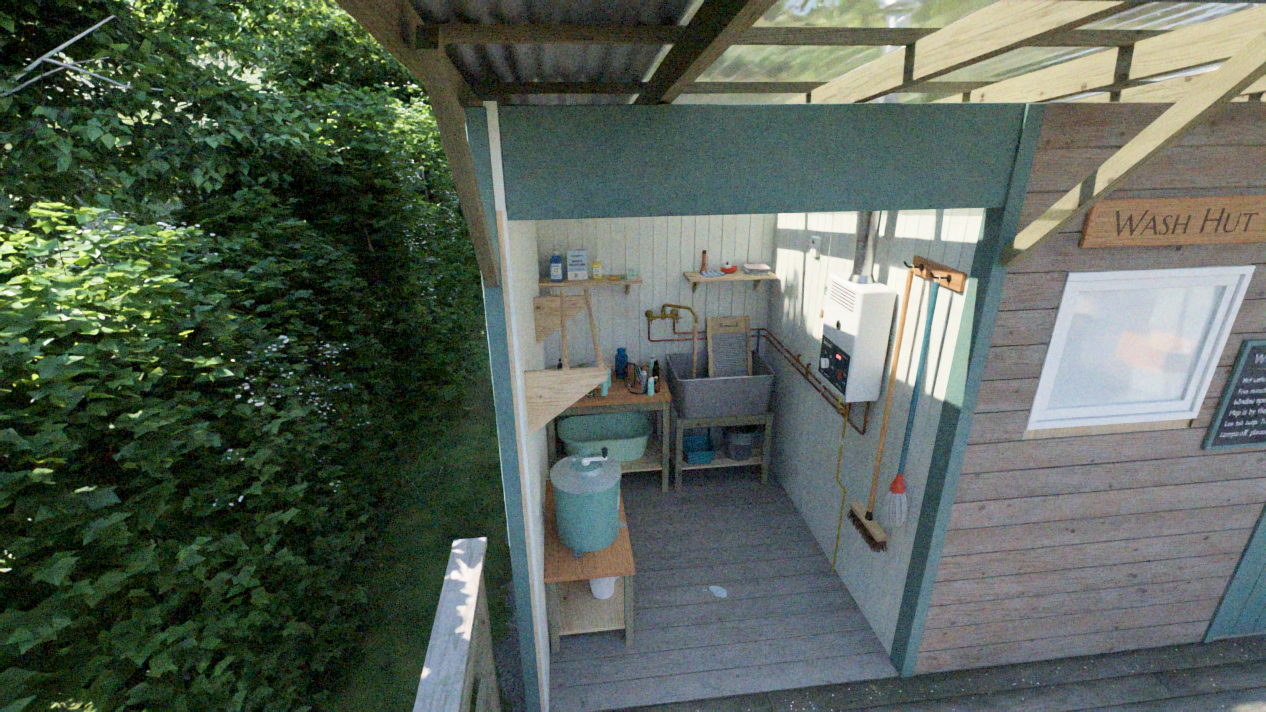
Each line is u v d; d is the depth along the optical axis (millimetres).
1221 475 2508
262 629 2285
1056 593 2662
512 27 1372
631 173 1765
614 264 4016
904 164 1853
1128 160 1534
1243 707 2576
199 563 1885
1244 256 2125
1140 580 2691
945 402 2296
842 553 3280
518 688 2692
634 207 1803
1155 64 1500
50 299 1635
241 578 1937
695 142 1754
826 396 3352
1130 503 2506
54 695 1464
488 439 4803
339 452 3622
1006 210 1938
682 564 3430
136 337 1765
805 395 3678
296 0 11371
